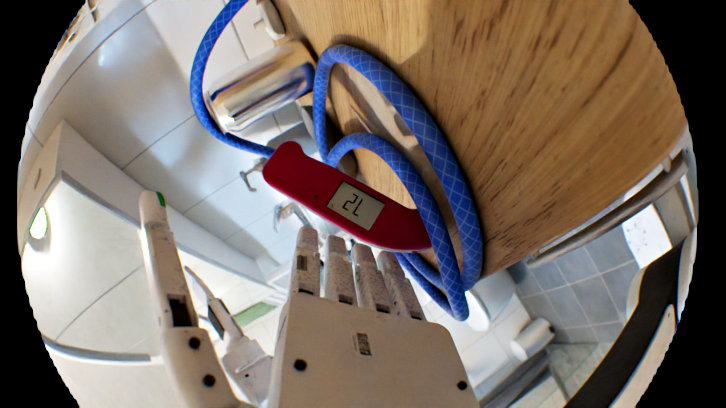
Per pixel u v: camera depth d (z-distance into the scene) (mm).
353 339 115
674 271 209
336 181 256
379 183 361
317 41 269
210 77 459
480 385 1818
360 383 96
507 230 158
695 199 287
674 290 195
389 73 171
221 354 2193
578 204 96
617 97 58
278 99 303
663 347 161
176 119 483
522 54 85
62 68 221
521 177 124
